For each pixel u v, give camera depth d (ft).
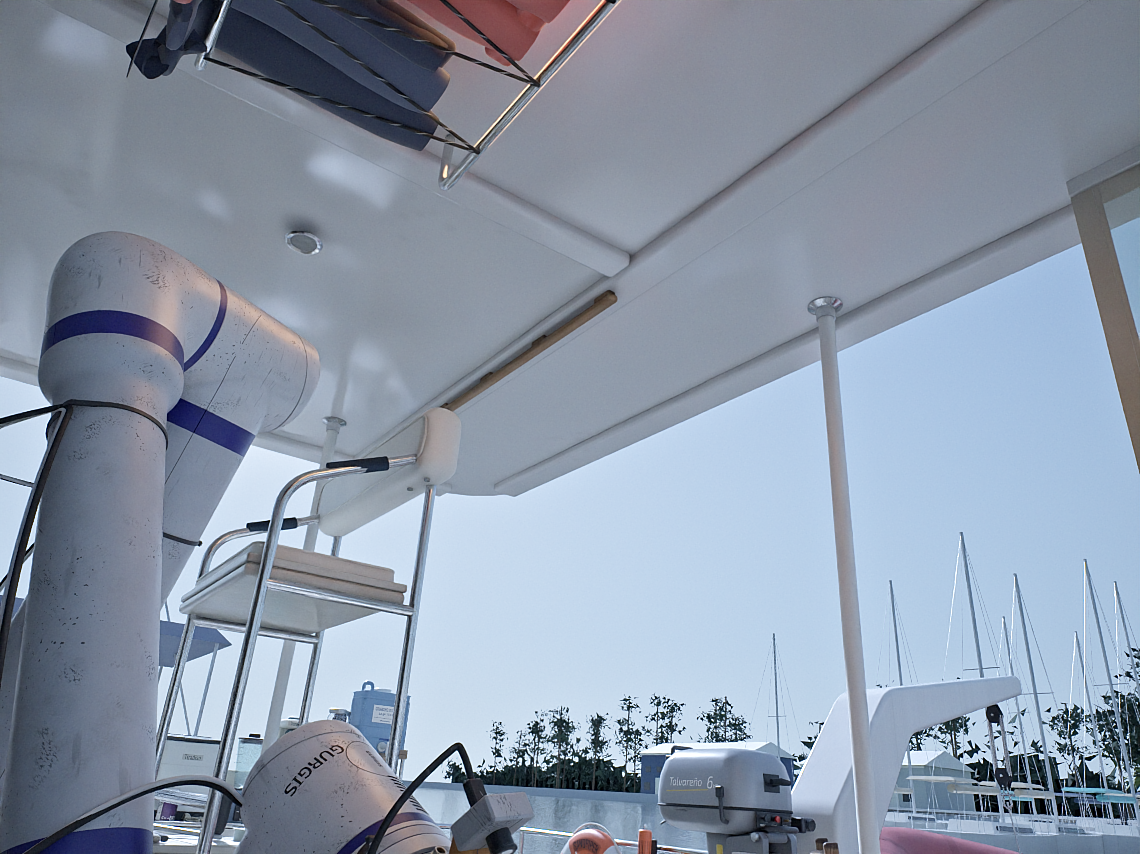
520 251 6.246
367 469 5.999
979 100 4.672
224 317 2.653
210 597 6.196
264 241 6.341
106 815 1.624
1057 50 4.341
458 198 5.585
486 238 6.127
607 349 7.514
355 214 5.969
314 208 5.936
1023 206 5.441
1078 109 4.684
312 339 7.699
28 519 1.844
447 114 5.028
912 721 9.375
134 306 2.319
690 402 8.169
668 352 7.492
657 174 5.388
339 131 5.083
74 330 2.220
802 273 6.270
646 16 4.313
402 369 8.134
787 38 4.380
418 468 6.217
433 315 7.170
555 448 9.720
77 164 5.667
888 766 8.887
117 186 5.854
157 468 2.168
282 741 1.931
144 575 1.964
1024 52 4.365
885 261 6.070
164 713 6.565
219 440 2.726
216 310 2.626
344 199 5.823
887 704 9.207
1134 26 4.183
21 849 1.556
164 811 9.642
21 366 8.513
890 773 8.871
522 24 3.867
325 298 7.032
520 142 5.204
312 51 4.164
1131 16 4.133
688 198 5.581
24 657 1.791
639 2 4.241
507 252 6.268
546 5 3.750
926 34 4.304
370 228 6.107
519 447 9.763
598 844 11.557
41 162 5.672
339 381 8.468
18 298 7.362
